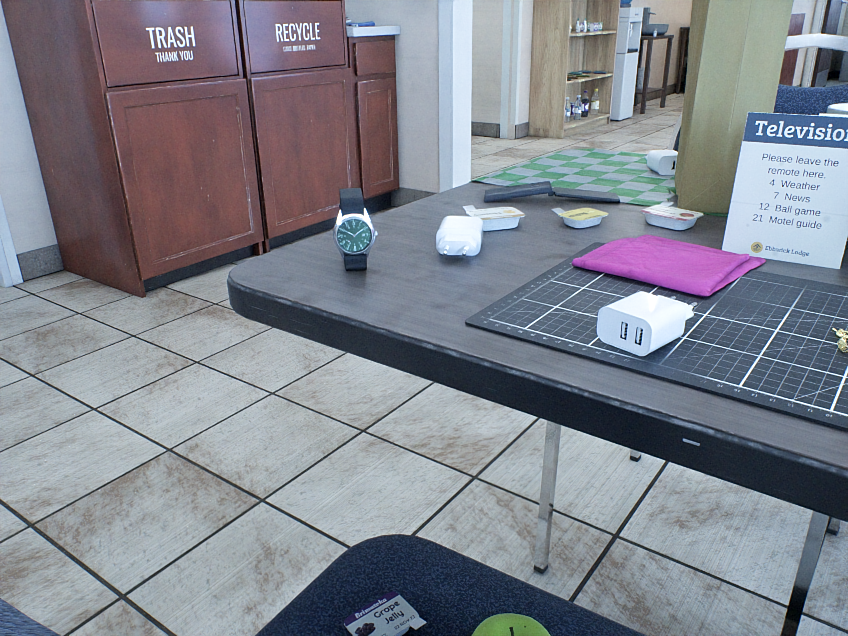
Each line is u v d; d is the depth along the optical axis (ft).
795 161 2.055
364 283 1.999
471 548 4.495
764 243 2.138
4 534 4.684
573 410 1.449
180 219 8.726
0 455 5.533
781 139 2.064
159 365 6.920
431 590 2.142
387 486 5.096
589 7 20.276
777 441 1.241
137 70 7.883
